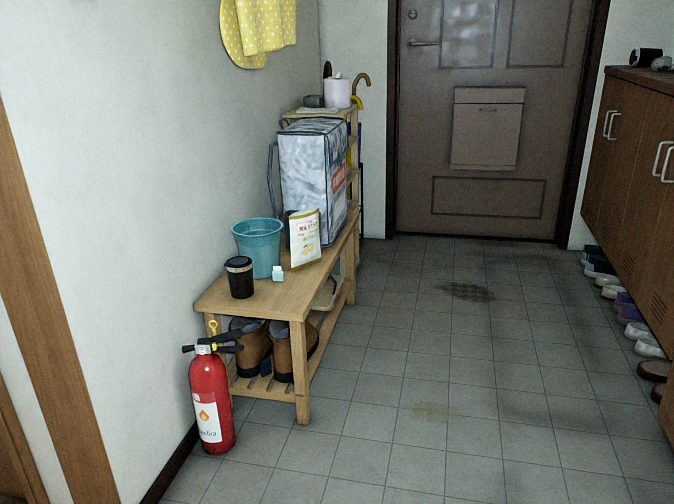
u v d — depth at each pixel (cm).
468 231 297.9
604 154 224.3
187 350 138.8
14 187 86.9
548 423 157.7
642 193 176.5
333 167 176.4
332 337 205.3
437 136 279.3
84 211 101.7
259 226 167.1
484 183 284.2
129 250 116.9
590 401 166.3
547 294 232.6
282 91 211.2
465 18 252.5
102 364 110.2
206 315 150.5
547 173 274.4
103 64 104.2
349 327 211.8
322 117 192.7
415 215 301.1
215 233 159.3
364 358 191.6
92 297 105.7
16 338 102.7
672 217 151.4
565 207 269.5
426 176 289.9
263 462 146.7
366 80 254.2
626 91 200.6
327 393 173.8
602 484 136.4
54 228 94.2
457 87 260.5
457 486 137.1
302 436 155.7
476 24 252.5
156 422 133.0
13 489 136.0
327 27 258.2
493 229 294.0
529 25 247.6
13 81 83.5
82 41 98.0
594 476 138.9
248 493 137.0
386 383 177.7
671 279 149.2
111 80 106.9
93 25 100.7
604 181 221.6
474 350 194.2
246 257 149.0
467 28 254.1
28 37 85.8
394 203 298.4
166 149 129.1
